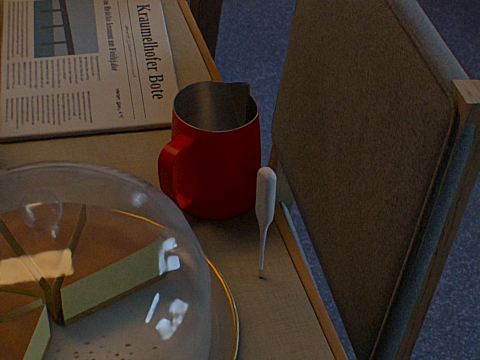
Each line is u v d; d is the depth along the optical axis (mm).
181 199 966
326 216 1131
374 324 1012
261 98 2376
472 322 1868
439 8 2714
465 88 843
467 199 900
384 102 957
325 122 1122
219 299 887
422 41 903
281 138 1278
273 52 2523
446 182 879
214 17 1363
